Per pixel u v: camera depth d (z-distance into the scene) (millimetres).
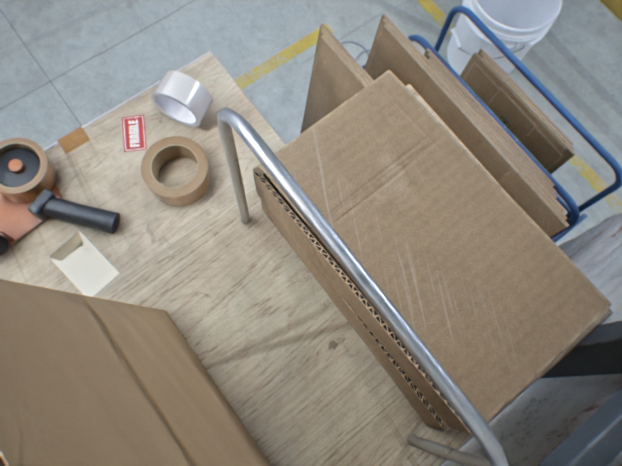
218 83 1015
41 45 2045
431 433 414
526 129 1411
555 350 338
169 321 419
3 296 215
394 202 362
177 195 894
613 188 1309
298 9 2149
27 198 897
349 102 382
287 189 251
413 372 351
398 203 362
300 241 388
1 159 890
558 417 472
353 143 374
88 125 977
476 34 1854
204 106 935
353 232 356
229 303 436
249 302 437
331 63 1084
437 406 357
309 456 405
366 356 428
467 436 414
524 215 362
